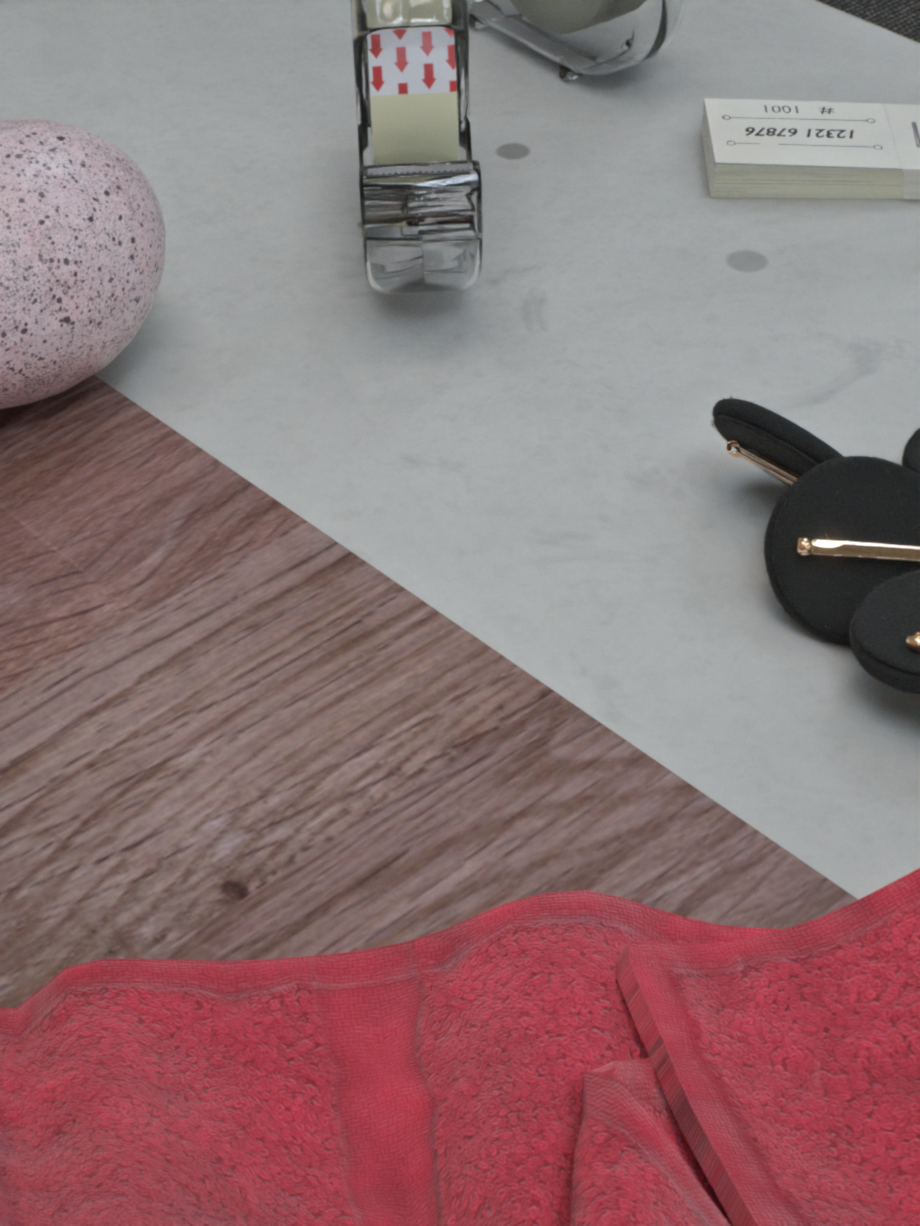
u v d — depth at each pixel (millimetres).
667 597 434
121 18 634
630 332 503
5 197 447
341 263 528
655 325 505
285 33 623
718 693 413
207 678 417
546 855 381
